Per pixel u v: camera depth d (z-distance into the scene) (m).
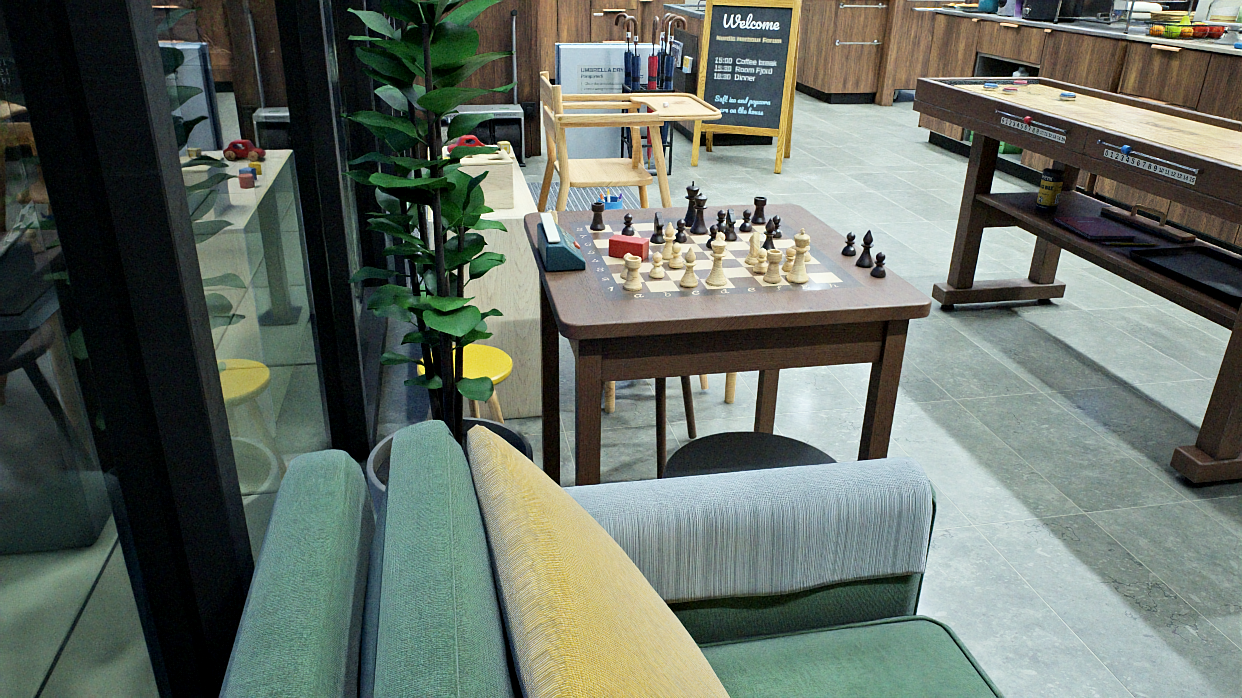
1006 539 2.091
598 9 8.087
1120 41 4.460
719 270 1.545
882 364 1.562
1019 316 3.374
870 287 1.559
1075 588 1.934
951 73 5.938
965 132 5.854
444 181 1.389
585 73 5.299
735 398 2.715
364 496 0.939
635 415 2.604
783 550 1.161
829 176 5.383
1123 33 4.481
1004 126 2.926
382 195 1.697
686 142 6.225
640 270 1.615
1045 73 5.023
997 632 1.804
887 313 1.485
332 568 0.786
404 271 3.388
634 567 0.938
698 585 1.163
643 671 0.717
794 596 1.216
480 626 0.702
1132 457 2.443
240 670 0.672
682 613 1.194
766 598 1.210
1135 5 5.136
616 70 5.328
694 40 5.880
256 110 2.889
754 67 5.345
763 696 1.088
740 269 1.631
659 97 3.138
